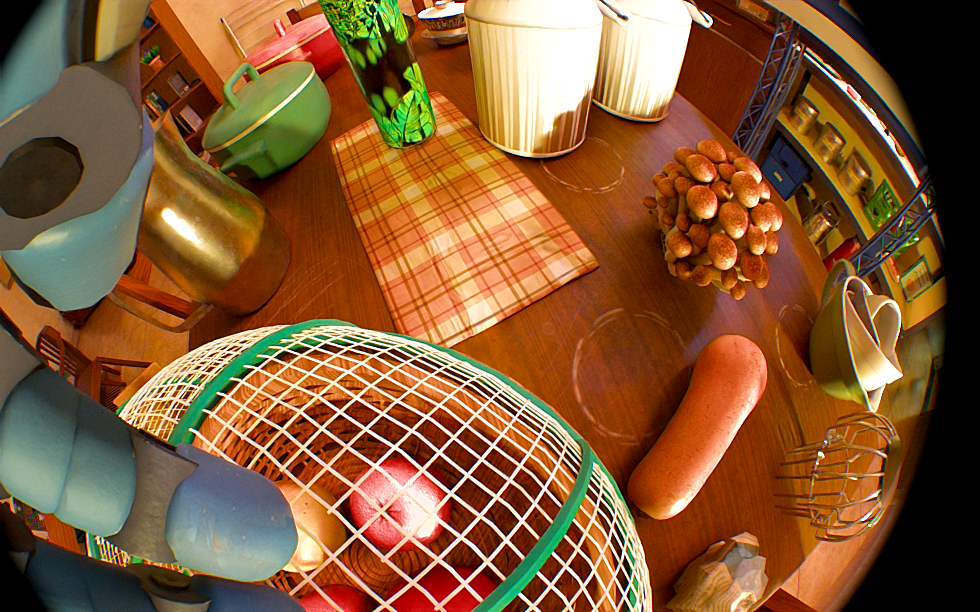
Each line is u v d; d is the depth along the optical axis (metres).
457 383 0.149
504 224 0.257
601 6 0.152
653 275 0.214
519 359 0.214
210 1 0.975
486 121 0.270
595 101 0.296
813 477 0.076
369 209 0.296
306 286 0.279
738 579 0.068
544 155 0.271
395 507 0.144
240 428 0.179
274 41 0.389
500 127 0.260
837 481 0.078
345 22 0.176
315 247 0.296
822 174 0.456
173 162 0.151
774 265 0.184
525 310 0.227
